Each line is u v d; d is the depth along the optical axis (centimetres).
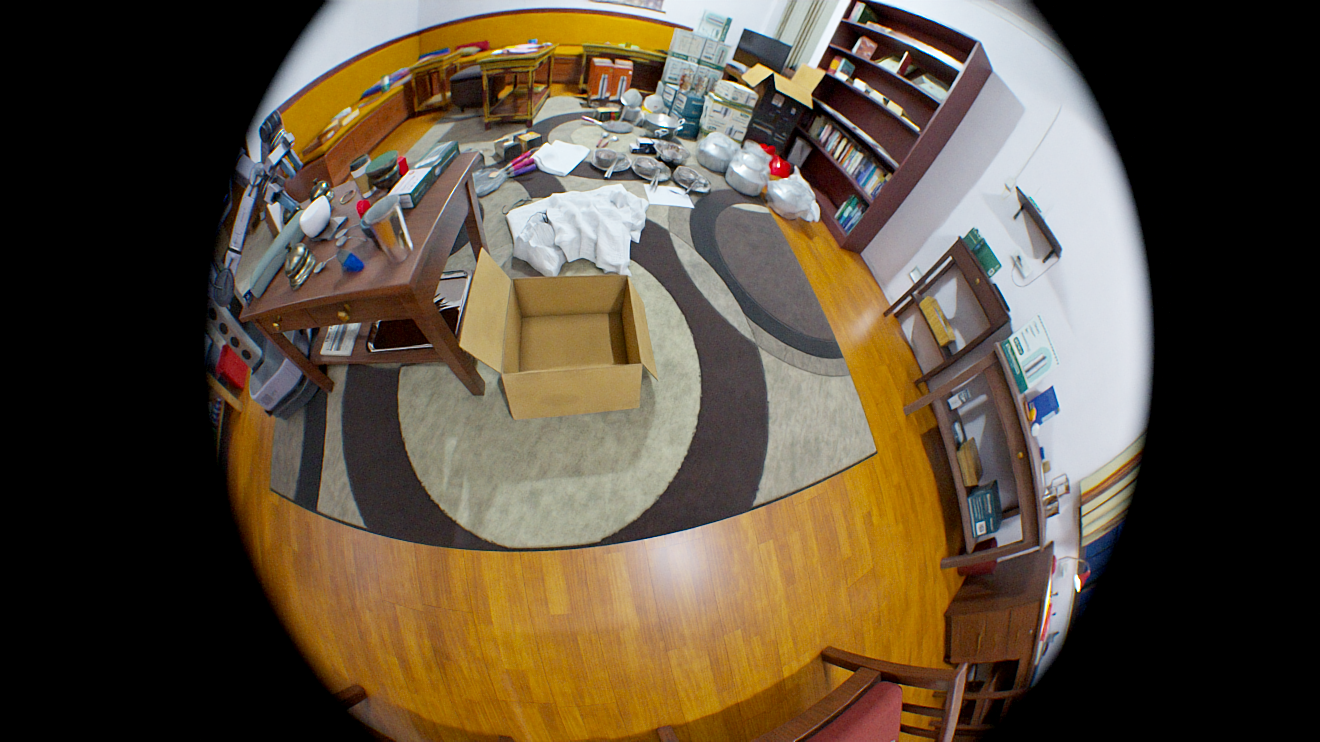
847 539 88.1
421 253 36.3
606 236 113.8
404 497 52.2
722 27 174.0
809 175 256.6
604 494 76.2
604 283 92.7
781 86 177.5
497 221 114.3
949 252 120.9
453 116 163.9
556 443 79.1
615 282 93.8
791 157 253.8
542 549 62.8
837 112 199.3
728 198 182.0
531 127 171.6
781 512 88.4
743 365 114.2
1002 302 90.3
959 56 66.1
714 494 85.4
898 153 157.1
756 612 68.0
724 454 93.3
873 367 143.8
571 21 215.8
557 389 72.5
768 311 135.0
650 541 73.5
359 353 51.9
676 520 78.1
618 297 100.8
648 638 57.4
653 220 144.4
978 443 112.8
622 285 95.9
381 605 29.4
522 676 39.1
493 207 118.2
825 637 64.9
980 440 111.6
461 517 57.9
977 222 108.0
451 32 152.1
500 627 46.0
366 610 24.3
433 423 67.1
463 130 152.5
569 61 228.4
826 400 118.8
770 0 221.1
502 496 65.9
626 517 74.6
